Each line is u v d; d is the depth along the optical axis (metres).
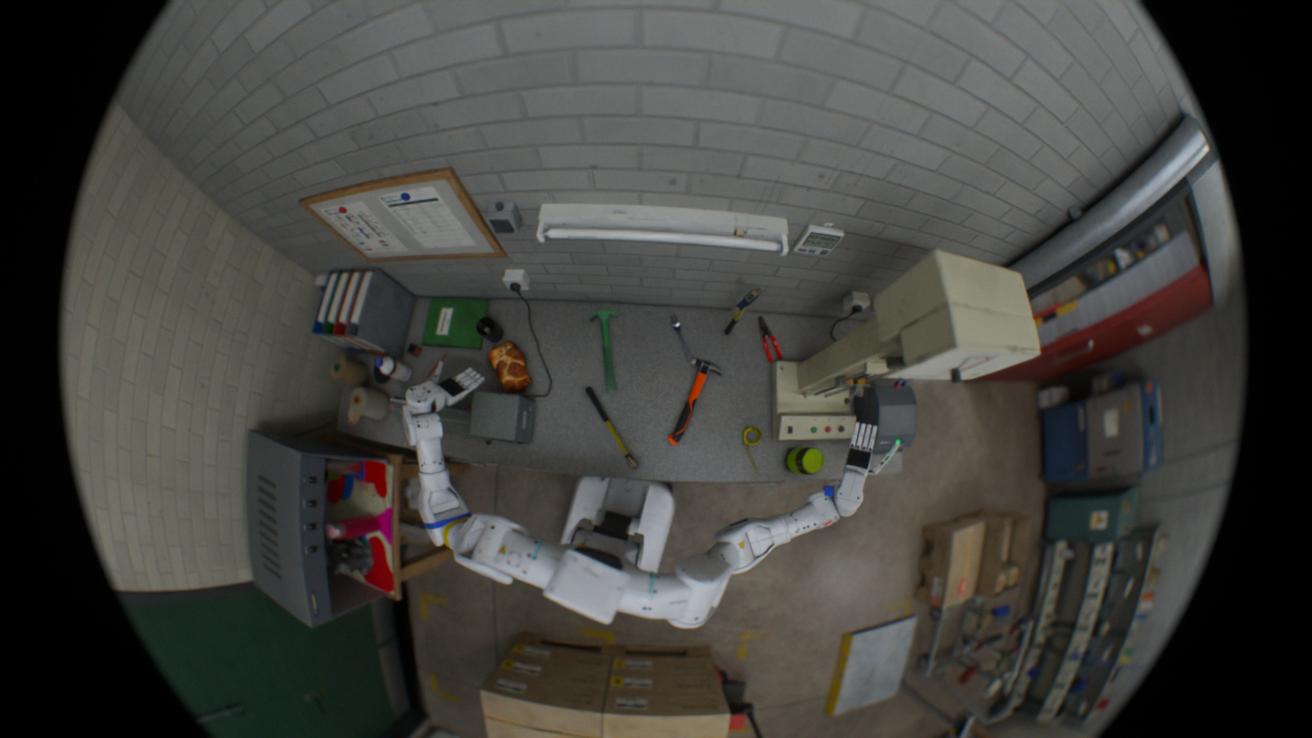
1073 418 1.692
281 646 0.636
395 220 0.860
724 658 1.738
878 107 0.481
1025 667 1.121
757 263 1.091
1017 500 1.977
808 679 1.654
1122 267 1.885
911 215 0.751
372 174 0.673
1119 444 1.063
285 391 1.048
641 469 1.267
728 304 1.416
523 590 1.857
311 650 0.826
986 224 0.696
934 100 0.422
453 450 1.261
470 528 0.708
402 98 0.482
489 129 0.601
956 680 1.462
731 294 1.325
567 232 0.843
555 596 0.493
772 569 1.931
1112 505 1.026
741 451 1.291
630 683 1.335
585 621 1.812
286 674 0.554
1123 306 0.815
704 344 1.407
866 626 1.766
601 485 1.728
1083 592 1.088
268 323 0.942
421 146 0.618
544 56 0.452
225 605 0.424
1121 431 1.066
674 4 0.365
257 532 0.648
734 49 0.433
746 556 0.857
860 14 0.320
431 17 0.336
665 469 1.268
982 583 1.459
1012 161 0.468
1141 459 0.772
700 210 0.851
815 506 0.912
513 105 0.549
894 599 1.818
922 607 1.773
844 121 0.534
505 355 1.327
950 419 2.212
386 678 1.317
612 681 1.342
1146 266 0.586
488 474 2.071
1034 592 1.640
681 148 0.663
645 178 0.758
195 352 0.545
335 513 1.146
